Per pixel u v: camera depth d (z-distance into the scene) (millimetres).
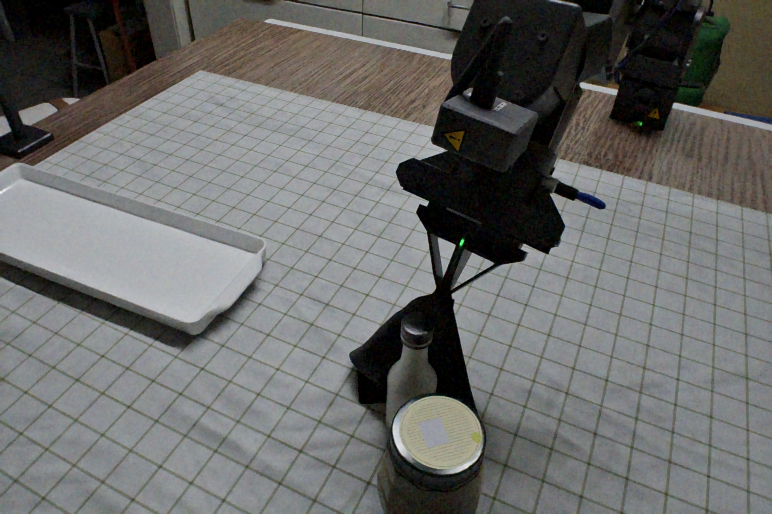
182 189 721
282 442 459
